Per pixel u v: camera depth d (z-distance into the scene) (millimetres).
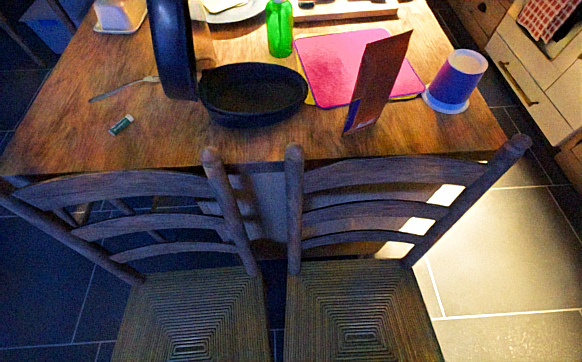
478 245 1336
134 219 569
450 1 2464
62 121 548
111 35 701
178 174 457
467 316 1177
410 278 838
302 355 734
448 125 536
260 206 726
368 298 804
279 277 1264
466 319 1170
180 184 479
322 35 686
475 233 1368
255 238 947
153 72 625
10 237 1372
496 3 1893
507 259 1300
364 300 802
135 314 789
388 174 506
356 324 772
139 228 611
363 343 747
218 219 572
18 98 1889
